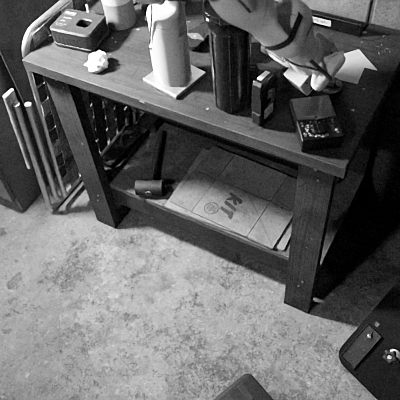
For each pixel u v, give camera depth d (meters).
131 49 1.546
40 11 1.881
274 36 0.975
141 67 1.494
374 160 1.932
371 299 1.899
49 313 1.947
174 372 1.785
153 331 1.879
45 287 2.013
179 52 1.343
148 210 1.988
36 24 1.557
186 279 1.995
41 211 2.234
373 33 1.519
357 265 1.985
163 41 1.311
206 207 1.873
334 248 2.035
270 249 1.772
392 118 1.760
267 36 0.977
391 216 2.101
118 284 2.001
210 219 1.841
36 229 2.180
